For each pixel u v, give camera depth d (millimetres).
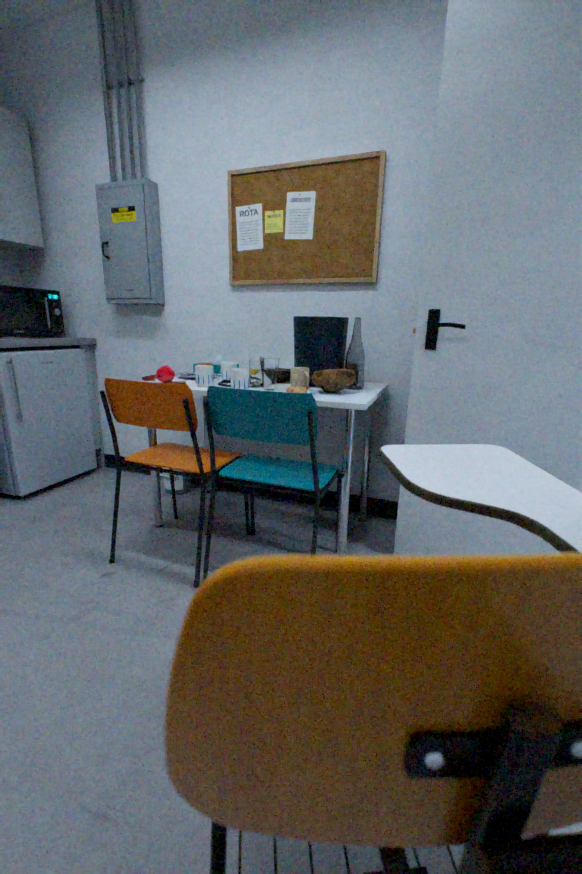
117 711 1072
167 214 2246
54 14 2189
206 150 2080
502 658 229
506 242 1377
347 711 243
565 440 1447
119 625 1378
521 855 244
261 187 2010
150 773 926
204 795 288
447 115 1359
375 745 253
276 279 2095
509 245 1376
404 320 1930
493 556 213
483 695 239
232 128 2006
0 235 2293
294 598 217
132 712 1070
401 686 235
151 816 845
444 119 1365
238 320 2245
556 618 222
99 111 2246
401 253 1865
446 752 248
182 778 286
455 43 1305
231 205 2081
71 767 935
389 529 2077
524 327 1415
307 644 227
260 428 1378
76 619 1402
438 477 737
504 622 220
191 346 2396
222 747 267
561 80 1226
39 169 2486
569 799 289
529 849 247
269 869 766
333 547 1896
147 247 2236
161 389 1453
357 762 259
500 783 239
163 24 2006
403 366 1983
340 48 1758
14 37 2328
